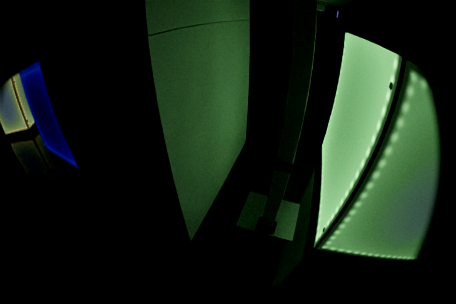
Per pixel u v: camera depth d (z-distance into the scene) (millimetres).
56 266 535
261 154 1040
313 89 1763
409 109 225
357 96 457
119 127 449
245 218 752
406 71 193
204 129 574
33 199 791
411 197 308
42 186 873
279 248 647
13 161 1067
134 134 440
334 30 3520
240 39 665
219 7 451
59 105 532
